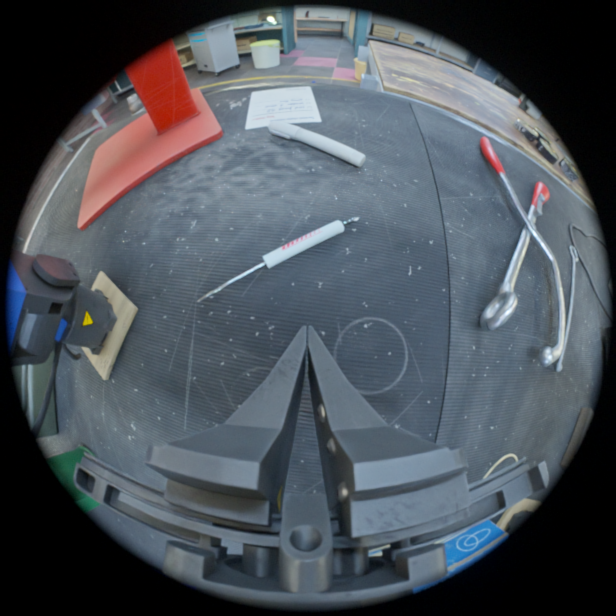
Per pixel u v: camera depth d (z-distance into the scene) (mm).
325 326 198
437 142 260
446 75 362
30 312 67
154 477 160
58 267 104
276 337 196
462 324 197
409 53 410
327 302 202
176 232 220
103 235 224
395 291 204
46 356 94
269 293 204
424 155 249
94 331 160
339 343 194
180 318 199
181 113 242
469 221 225
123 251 217
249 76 1599
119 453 163
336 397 71
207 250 214
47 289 85
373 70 388
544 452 154
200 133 247
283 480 72
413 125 268
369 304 202
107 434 168
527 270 213
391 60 358
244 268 209
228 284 199
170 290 205
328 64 1688
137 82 142
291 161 240
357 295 204
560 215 246
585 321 195
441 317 199
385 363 190
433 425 177
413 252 213
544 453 153
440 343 194
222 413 181
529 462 153
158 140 251
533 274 212
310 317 199
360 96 288
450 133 271
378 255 212
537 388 178
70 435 160
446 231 220
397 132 260
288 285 206
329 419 64
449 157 252
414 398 183
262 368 190
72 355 144
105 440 165
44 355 91
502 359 188
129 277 209
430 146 256
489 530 96
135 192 239
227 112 276
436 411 180
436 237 218
